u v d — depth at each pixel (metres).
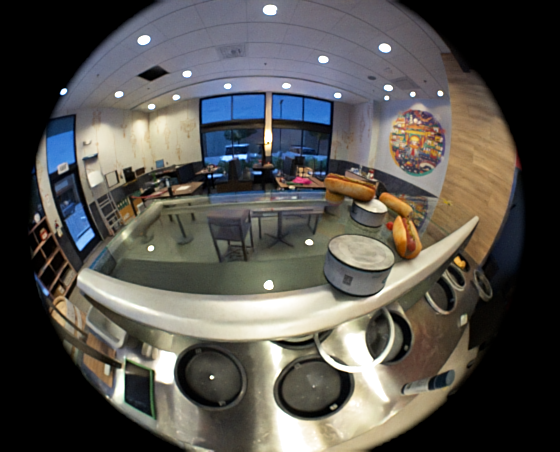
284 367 0.313
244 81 2.736
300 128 4.491
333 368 0.317
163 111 3.152
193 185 2.620
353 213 0.338
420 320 0.341
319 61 1.658
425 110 1.492
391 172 3.413
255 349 0.378
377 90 2.203
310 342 0.434
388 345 0.296
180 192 2.254
